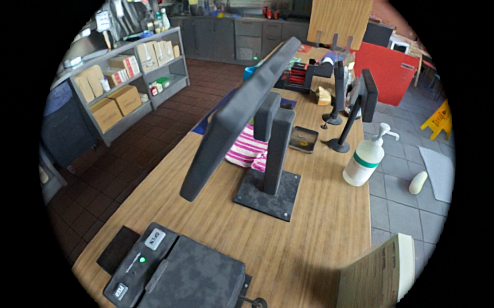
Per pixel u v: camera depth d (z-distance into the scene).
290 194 0.504
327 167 0.585
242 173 0.565
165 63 2.464
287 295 0.344
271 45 3.222
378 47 2.159
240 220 0.459
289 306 0.330
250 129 0.704
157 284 0.245
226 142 0.183
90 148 1.965
